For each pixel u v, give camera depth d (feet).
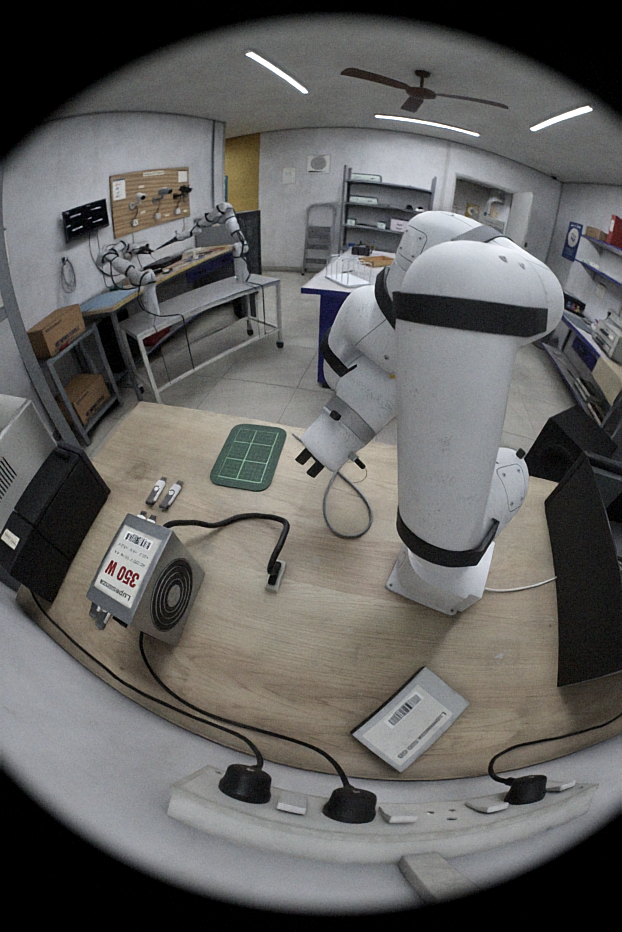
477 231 0.580
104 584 0.959
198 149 5.733
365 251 7.335
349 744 1.000
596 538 1.262
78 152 2.010
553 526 1.764
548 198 7.650
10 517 1.074
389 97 3.866
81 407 5.166
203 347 8.313
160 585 1.094
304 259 13.117
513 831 0.182
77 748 0.285
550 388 8.267
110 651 1.136
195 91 2.465
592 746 0.710
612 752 0.458
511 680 1.174
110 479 1.892
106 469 1.948
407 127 6.641
